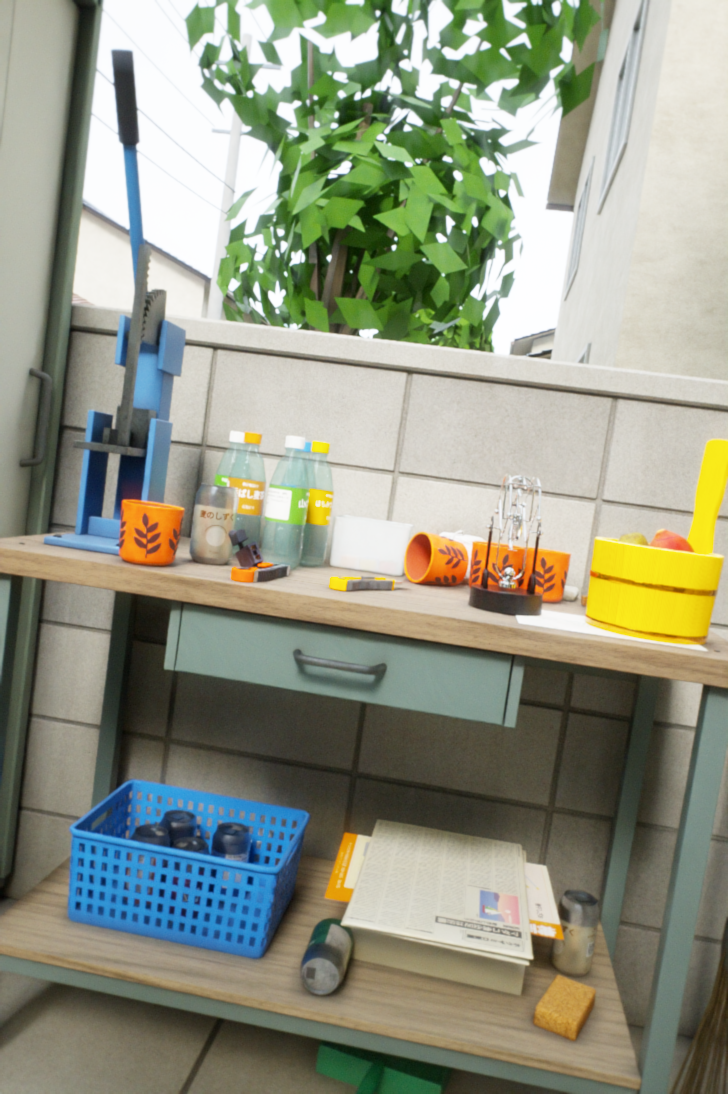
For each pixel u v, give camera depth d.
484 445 1.694
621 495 1.667
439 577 1.488
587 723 1.703
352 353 1.703
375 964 1.393
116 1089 1.373
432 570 1.472
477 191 2.922
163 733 1.814
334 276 3.393
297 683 1.226
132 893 1.375
